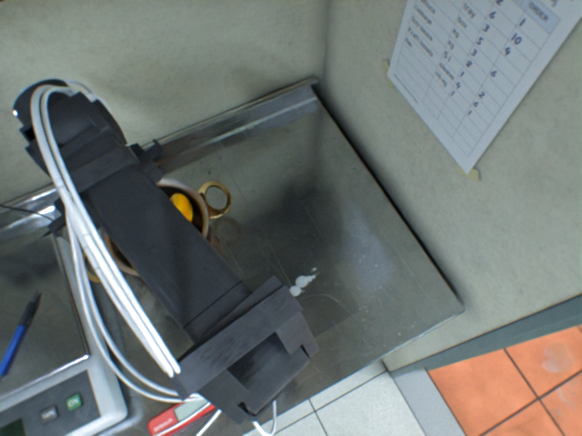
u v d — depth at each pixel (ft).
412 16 1.803
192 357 0.822
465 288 2.424
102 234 2.283
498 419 4.654
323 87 3.054
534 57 1.343
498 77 1.516
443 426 4.636
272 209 2.684
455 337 2.831
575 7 1.152
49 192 2.580
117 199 1.023
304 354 1.067
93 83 2.148
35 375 1.995
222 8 2.138
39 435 1.937
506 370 4.870
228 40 2.327
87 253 0.930
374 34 2.151
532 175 1.584
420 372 4.879
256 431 4.648
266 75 2.705
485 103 1.633
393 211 2.666
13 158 2.300
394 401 4.754
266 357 1.030
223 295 0.913
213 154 2.867
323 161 2.829
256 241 2.594
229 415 0.978
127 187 1.037
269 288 0.902
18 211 2.585
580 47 1.199
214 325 0.886
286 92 2.875
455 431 4.612
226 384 0.899
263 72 2.669
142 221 0.996
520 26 1.340
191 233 0.980
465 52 1.612
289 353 1.023
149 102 2.432
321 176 2.781
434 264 2.654
